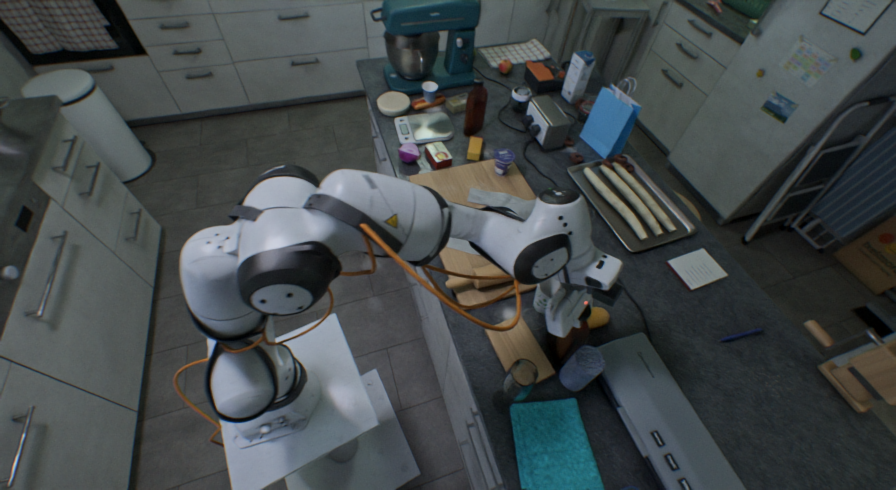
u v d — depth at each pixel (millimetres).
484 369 946
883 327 2049
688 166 2594
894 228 2153
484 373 940
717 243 1230
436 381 1812
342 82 2914
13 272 1135
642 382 871
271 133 2793
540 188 1331
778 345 1030
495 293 1054
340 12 2539
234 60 2556
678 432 814
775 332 1053
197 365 1792
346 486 1535
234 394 625
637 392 861
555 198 644
